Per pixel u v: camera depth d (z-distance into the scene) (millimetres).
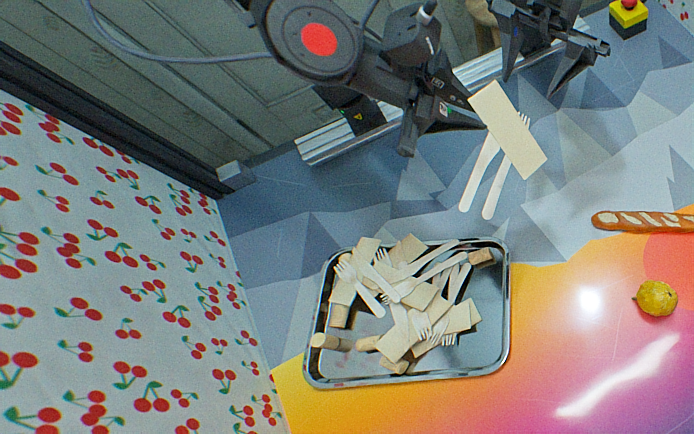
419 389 649
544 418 633
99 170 572
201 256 662
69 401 389
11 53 501
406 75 413
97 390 416
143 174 646
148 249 573
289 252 740
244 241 748
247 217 768
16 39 1037
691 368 662
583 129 849
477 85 879
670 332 685
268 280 719
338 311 673
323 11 317
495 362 657
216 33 1264
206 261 666
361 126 795
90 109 567
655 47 941
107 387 426
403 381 637
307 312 697
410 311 666
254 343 661
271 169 809
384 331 684
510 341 679
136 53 351
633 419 632
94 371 423
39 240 446
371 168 811
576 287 715
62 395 386
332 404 640
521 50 887
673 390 649
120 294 497
